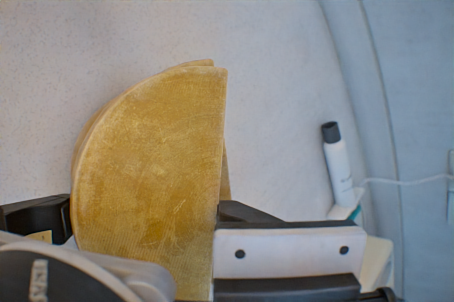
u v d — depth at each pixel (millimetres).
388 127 499
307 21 425
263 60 372
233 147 353
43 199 143
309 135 445
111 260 69
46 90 222
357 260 85
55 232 137
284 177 416
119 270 66
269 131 389
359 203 580
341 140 448
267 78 379
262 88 375
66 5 222
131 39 265
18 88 207
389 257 514
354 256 84
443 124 431
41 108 221
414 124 473
